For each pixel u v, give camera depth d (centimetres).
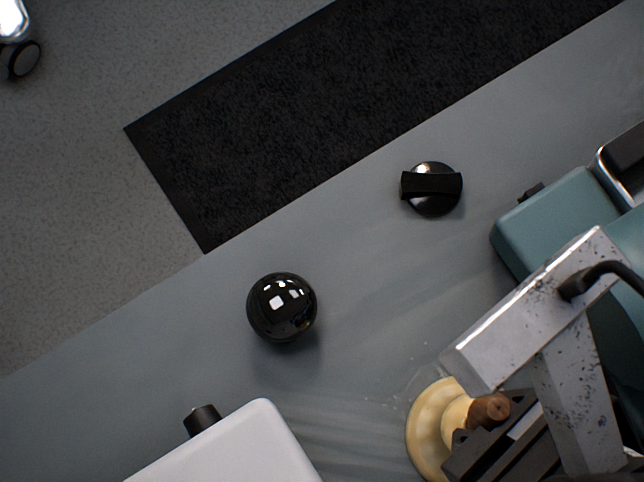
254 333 69.0
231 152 168.9
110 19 177.7
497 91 73.6
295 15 176.7
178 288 70.0
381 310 69.1
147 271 164.0
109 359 68.7
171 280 70.2
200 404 67.7
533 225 65.3
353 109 170.5
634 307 53.2
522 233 65.2
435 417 63.7
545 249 64.9
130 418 67.5
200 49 175.3
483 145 72.4
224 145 169.3
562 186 66.1
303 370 68.1
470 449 51.0
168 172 168.2
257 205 166.0
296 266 70.2
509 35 173.6
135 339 69.1
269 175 167.5
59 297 163.2
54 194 168.4
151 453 66.8
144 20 177.4
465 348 39.8
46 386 68.3
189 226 165.8
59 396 68.1
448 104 170.2
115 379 68.3
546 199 65.8
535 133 72.5
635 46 74.3
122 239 165.7
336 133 169.3
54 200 168.1
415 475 65.9
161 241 165.4
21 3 167.7
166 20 177.2
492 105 73.3
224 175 167.7
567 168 71.7
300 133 169.5
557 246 64.9
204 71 174.1
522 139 72.4
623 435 52.2
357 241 70.6
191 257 164.5
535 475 48.1
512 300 40.7
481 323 40.7
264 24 176.3
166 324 69.3
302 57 173.6
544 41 173.1
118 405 67.8
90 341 69.1
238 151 168.9
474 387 40.5
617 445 45.7
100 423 67.5
